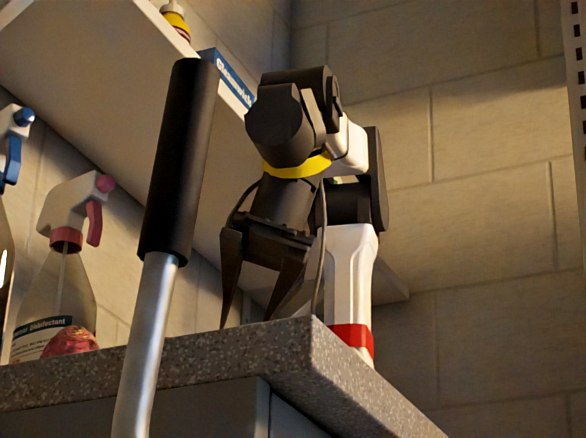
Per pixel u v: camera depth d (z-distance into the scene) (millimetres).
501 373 1918
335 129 1266
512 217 2033
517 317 1948
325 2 2430
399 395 968
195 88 758
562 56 2131
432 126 2185
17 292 1477
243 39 2215
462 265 2033
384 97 2260
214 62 1679
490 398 1907
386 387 945
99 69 1483
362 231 1448
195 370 864
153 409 865
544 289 1950
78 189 1279
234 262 1199
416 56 2271
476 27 2240
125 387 681
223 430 832
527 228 2011
